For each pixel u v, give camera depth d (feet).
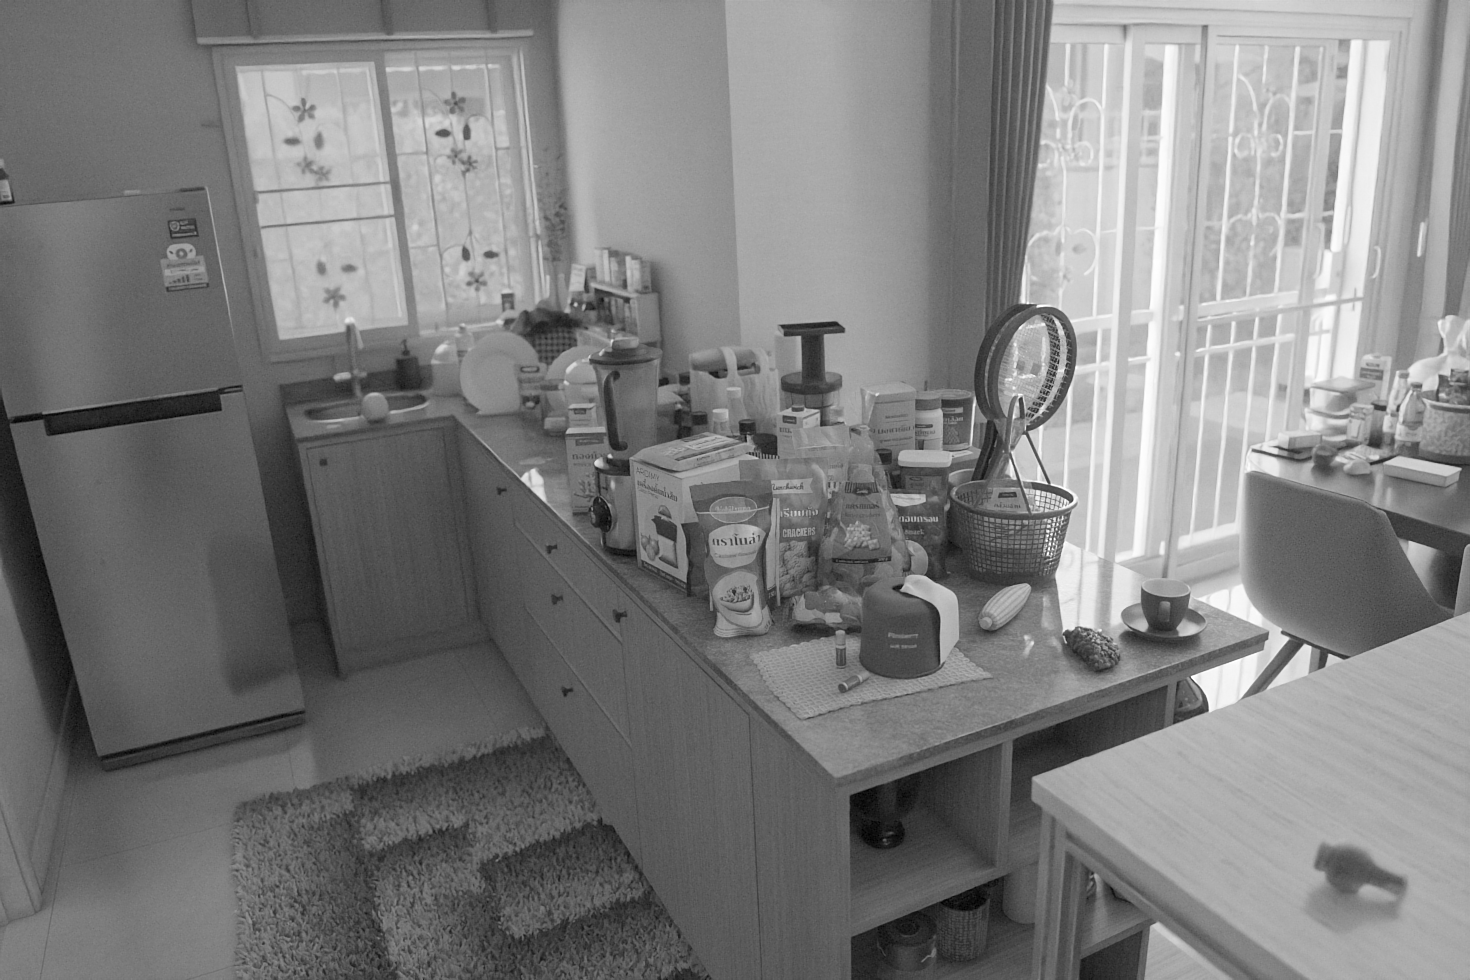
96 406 9.358
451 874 8.446
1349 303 13.306
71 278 9.015
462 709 11.175
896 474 7.225
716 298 9.990
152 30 11.159
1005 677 5.495
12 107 10.787
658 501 6.761
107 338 9.258
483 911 8.044
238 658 10.484
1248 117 11.750
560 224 12.673
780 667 5.708
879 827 5.555
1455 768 4.252
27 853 8.276
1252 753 4.457
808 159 9.489
